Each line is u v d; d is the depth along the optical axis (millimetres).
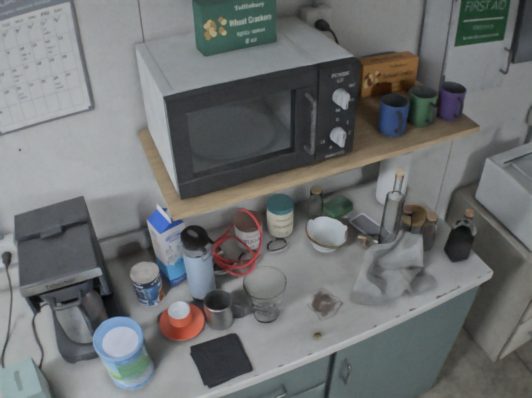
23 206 1357
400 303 1426
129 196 1502
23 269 1089
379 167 1870
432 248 1598
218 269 1552
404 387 1855
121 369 1143
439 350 1766
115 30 1180
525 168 1998
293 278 1517
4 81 1116
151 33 1227
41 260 1114
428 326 1569
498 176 1966
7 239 1359
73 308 1196
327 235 1635
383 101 1327
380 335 1445
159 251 1434
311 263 1564
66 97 1221
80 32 1142
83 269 1096
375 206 1772
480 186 2094
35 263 1106
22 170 1290
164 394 1206
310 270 1541
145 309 1427
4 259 1334
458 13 1415
